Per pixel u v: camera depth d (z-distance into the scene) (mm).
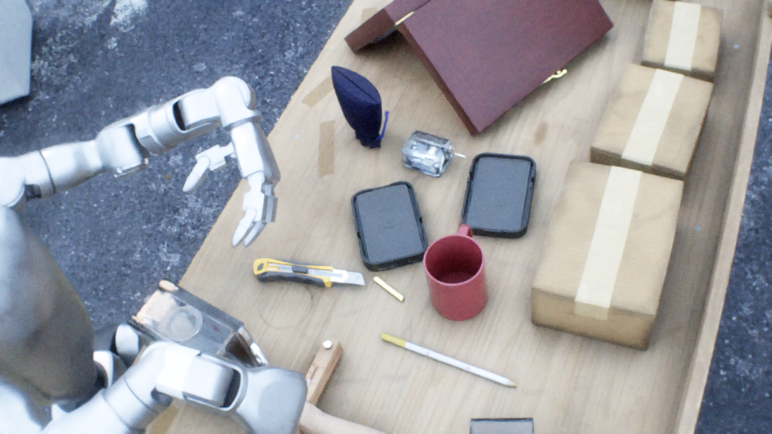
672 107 1212
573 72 1392
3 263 997
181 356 852
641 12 1454
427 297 1183
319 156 1371
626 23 1443
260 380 889
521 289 1166
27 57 2976
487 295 1156
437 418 1074
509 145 1321
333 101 1440
